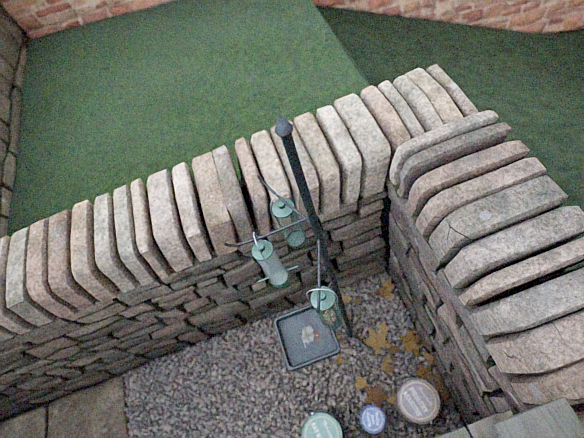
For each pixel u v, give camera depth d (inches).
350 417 82.02
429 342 78.57
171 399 91.32
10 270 62.14
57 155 125.00
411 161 51.64
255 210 60.58
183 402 90.77
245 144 64.66
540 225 43.62
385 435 78.62
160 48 143.32
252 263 71.78
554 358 37.16
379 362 86.11
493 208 45.42
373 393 82.69
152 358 97.70
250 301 86.99
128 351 87.49
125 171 114.36
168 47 142.35
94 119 131.03
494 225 44.58
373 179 62.27
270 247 44.51
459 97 60.16
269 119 113.50
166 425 88.42
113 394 94.78
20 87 148.41
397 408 80.77
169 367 95.10
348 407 82.57
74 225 63.72
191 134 116.85
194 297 76.71
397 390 82.31
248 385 89.30
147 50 144.61
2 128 128.03
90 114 133.11
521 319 39.31
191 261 65.46
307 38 127.06
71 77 146.00
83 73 146.16
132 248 59.02
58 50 157.41
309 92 114.91
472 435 48.12
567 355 37.00
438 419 78.39
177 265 64.82
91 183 115.15
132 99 130.64
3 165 122.38
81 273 59.23
